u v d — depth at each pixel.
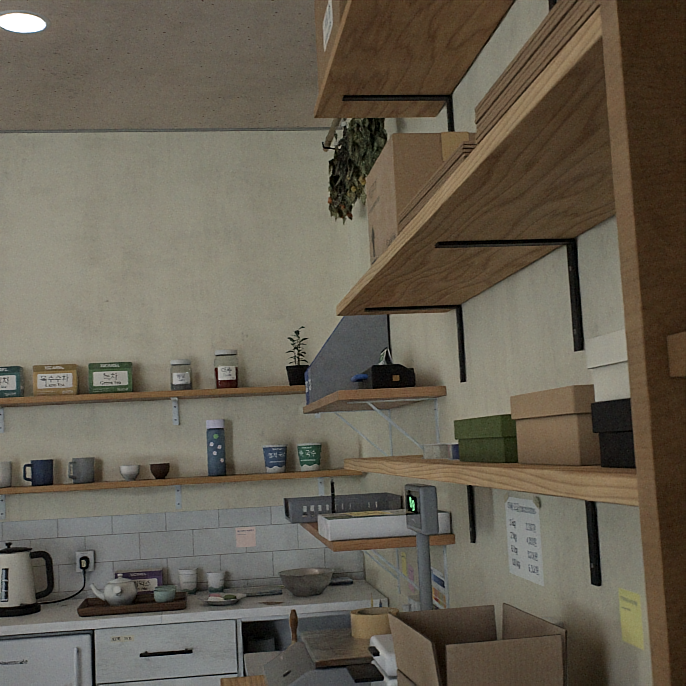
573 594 1.666
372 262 1.992
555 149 1.088
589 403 1.004
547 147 1.079
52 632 3.350
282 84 3.591
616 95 0.539
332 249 4.061
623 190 0.534
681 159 0.530
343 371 3.174
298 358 3.868
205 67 3.396
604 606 1.536
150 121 3.918
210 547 3.869
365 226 3.624
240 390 3.734
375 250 1.954
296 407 3.977
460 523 2.404
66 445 3.851
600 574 1.547
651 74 0.533
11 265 3.894
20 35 3.066
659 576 0.509
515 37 1.858
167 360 3.932
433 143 1.748
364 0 1.810
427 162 1.742
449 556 2.529
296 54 3.323
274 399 3.969
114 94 3.606
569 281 1.603
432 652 1.373
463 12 1.882
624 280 0.537
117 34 3.094
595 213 1.418
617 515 1.474
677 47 0.537
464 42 2.025
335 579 3.840
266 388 3.747
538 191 1.273
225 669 3.341
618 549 1.475
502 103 1.062
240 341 3.976
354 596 3.503
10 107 3.685
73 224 3.940
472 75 2.155
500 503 2.066
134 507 3.859
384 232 1.848
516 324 1.916
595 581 1.541
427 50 2.057
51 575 3.535
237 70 3.437
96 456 3.861
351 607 3.397
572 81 0.880
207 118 3.917
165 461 3.892
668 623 0.504
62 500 3.828
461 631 1.653
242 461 3.929
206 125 4.001
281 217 4.048
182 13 2.969
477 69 2.115
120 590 3.392
